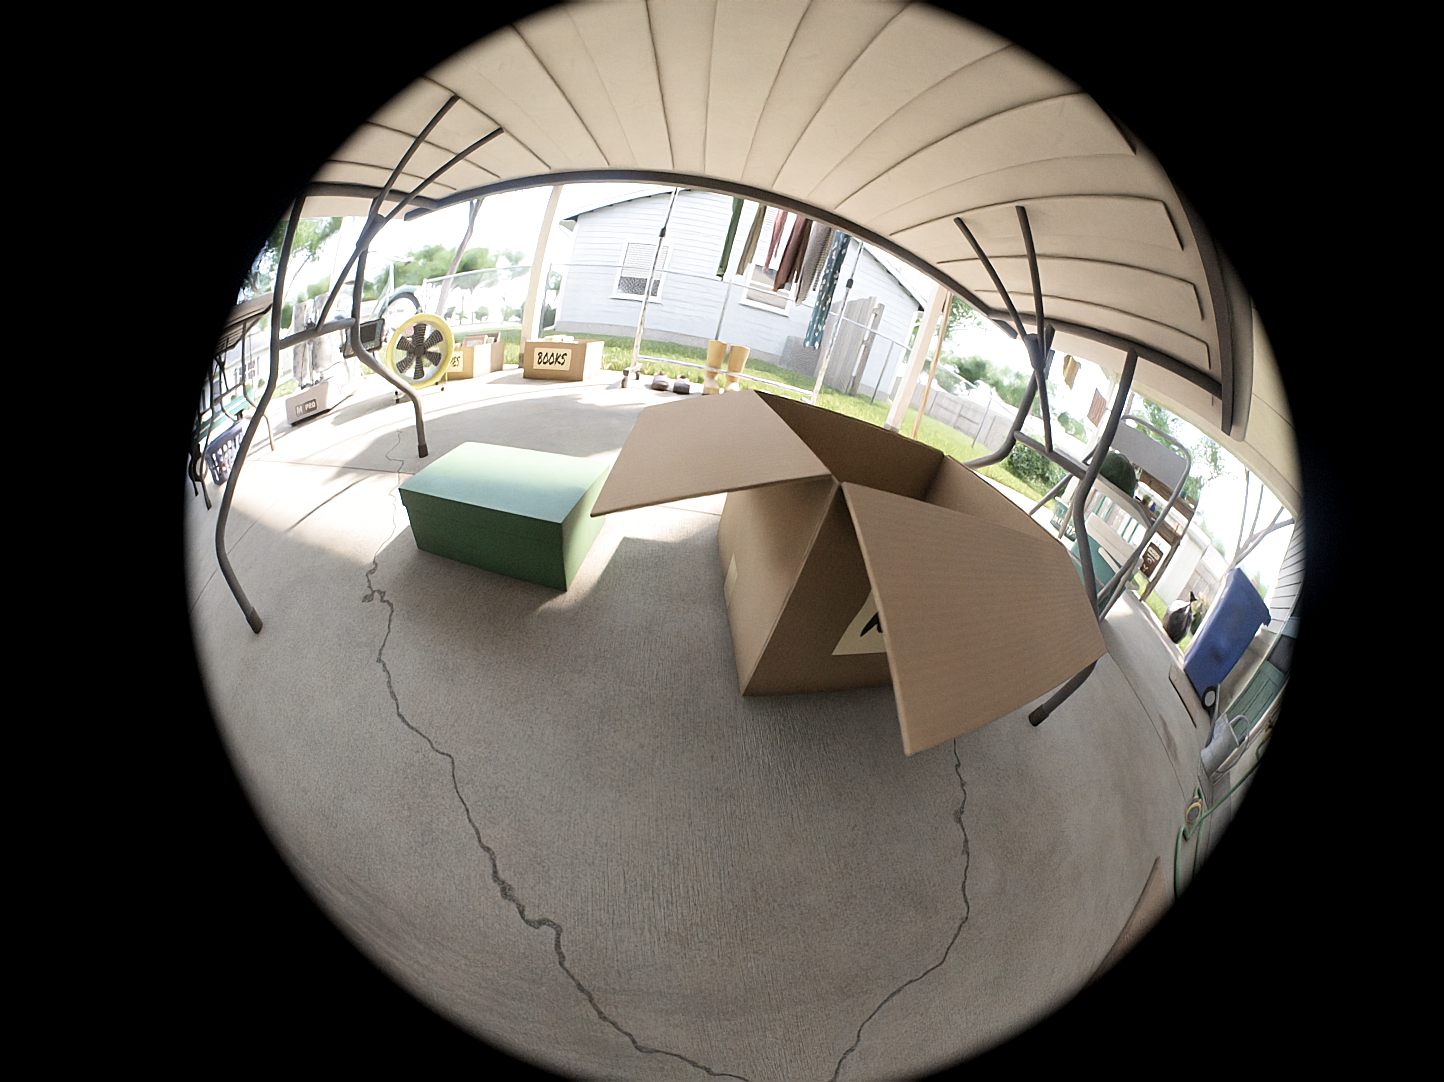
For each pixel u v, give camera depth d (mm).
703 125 197
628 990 68
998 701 148
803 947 132
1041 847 184
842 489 223
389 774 130
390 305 909
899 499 226
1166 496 1468
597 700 314
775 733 338
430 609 308
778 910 167
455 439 706
